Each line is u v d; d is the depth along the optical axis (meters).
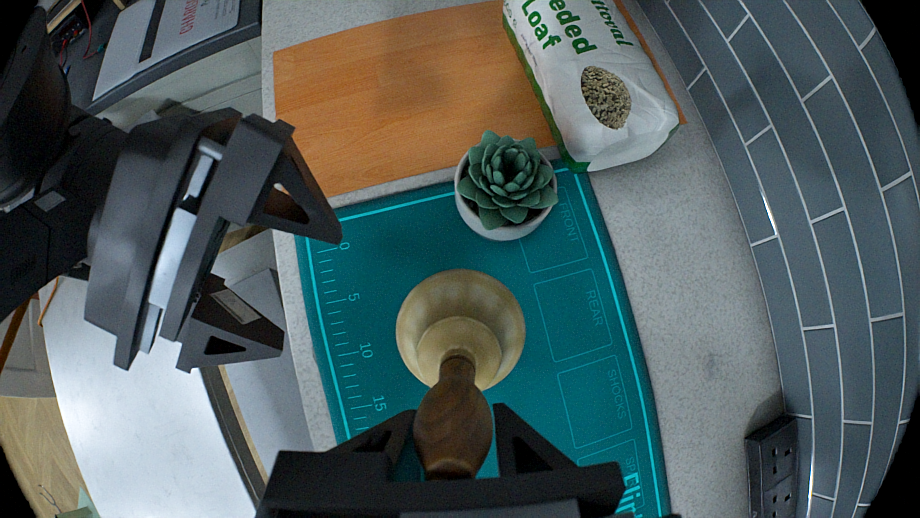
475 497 0.079
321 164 0.390
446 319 0.198
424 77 0.407
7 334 0.080
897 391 0.152
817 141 0.237
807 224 0.273
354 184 0.384
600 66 0.298
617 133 0.295
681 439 0.330
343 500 0.080
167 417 0.437
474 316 0.203
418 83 0.406
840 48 0.168
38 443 1.132
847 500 0.189
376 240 0.371
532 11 0.326
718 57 0.329
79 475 1.119
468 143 0.391
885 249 0.178
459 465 0.092
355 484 0.084
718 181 0.381
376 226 0.374
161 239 0.115
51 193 0.090
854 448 0.204
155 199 0.105
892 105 0.128
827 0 0.154
